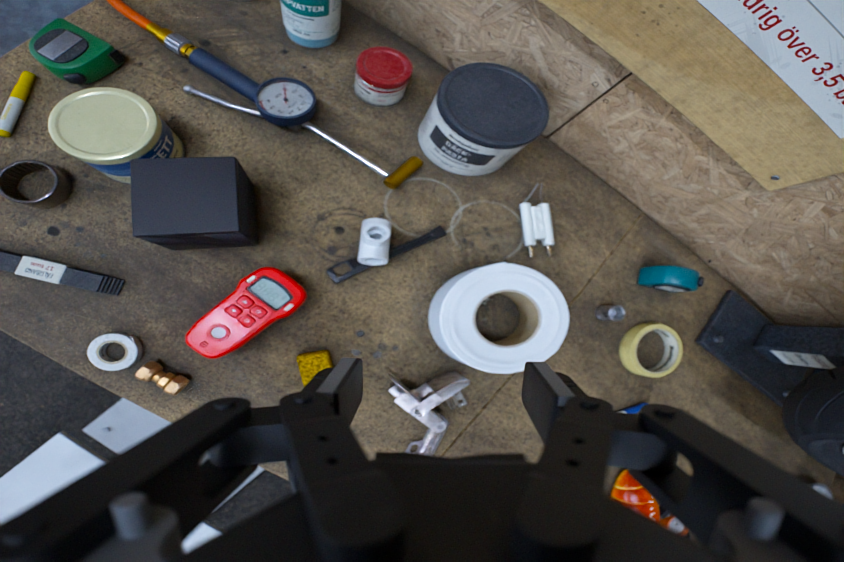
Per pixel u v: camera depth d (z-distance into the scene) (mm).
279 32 443
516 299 480
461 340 422
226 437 90
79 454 501
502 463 75
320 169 447
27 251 359
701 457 77
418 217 474
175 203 322
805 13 236
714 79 317
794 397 379
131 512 55
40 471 485
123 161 331
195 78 414
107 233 381
